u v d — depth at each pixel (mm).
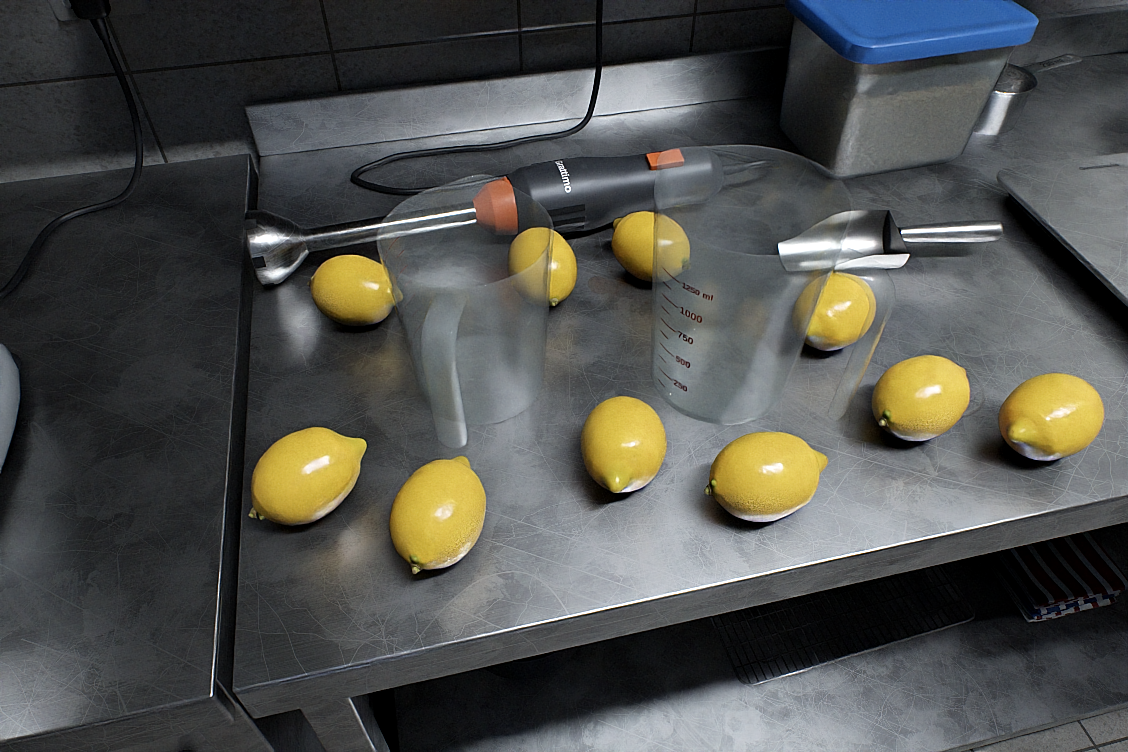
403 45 847
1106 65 1024
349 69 852
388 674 501
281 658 486
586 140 902
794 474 515
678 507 560
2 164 840
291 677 478
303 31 815
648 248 687
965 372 596
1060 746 1307
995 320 692
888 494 567
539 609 507
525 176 731
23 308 709
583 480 576
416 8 824
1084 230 741
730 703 1160
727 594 531
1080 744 1309
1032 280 729
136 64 801
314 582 521
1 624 502
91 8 719
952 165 863
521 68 895
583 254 758
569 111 926
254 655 487
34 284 731
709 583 519
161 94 826
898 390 567
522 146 894
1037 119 930
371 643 492
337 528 549
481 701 1163
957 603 1267
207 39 799
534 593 515
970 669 1193
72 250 766
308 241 710
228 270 744
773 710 1153
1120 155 831
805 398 630
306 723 752
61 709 465
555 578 522
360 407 626
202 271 743
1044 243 767
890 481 575
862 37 724
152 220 800
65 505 563
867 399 629
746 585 528
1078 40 1019
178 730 490
